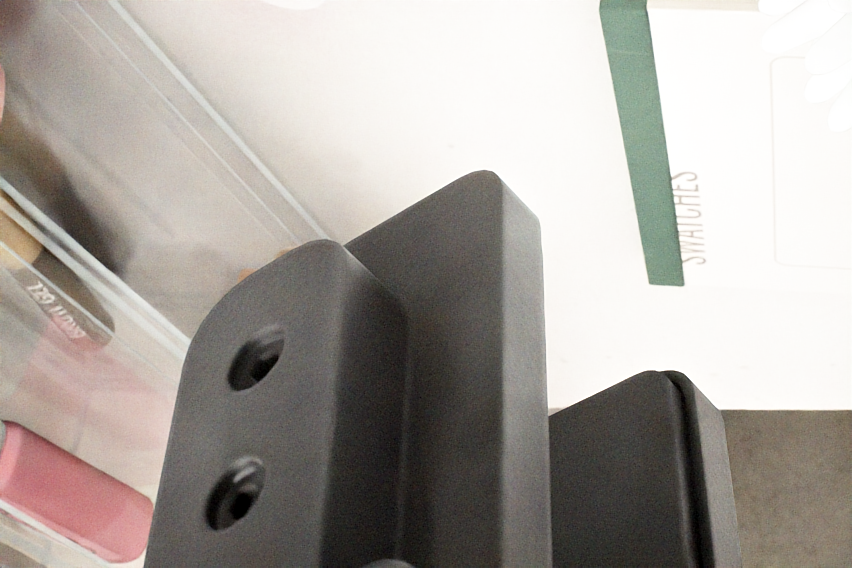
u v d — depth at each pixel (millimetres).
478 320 101
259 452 95
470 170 333
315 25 293
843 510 1137
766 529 1153
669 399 122
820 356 388
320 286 103
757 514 1162
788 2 188
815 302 361
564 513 122
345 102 317
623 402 126
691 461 120
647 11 258
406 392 101
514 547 87
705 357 400
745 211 314
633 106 285
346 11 287
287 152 340
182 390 107
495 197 109
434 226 112
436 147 327
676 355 402
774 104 277
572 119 308
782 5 189
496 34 285
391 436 97
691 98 280
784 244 323
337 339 98
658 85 278
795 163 294
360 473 92
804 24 176
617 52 270
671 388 123
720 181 305
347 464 92
